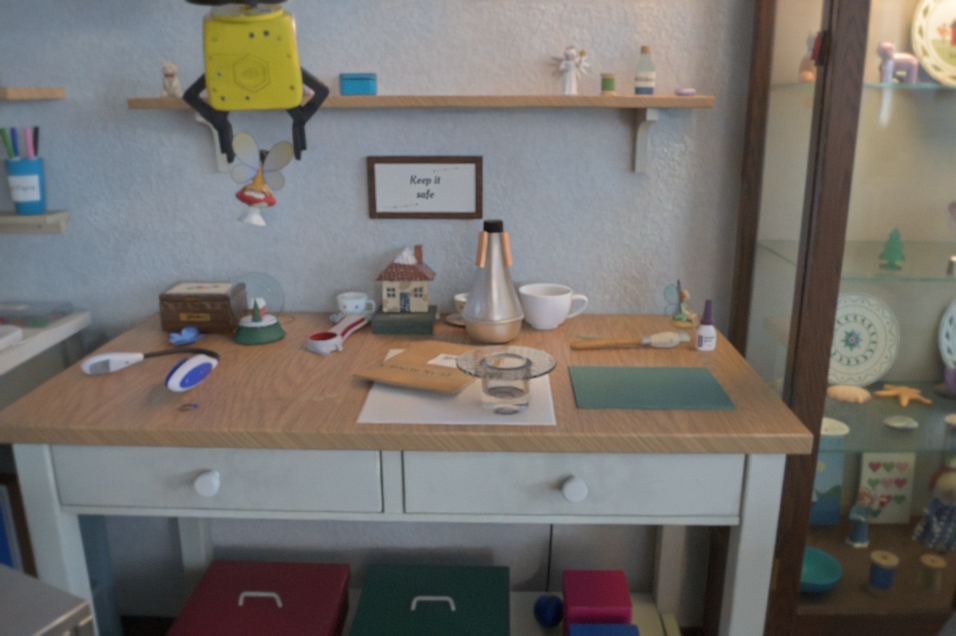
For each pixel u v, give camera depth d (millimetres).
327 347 1188
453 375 1077
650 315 1390
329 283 1414
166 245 1402
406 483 959
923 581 1249
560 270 1397
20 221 1318
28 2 1293
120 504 979
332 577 1409
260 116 1337
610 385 1043
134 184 1374
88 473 968
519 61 1302
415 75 1312
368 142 1344
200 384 1056
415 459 950
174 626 1271
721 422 933
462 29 1290
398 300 1313
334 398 1008
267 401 997
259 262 1407
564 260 1392
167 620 1608
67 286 1428
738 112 1315
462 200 1354
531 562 1559
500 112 1325
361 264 1403
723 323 1415
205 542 1485
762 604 989
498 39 1293
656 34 1284
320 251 1398
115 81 1326
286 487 965
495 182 1357
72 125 1348
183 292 1272
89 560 1506
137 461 961
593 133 1331
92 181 1374
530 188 1359
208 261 1408
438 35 1294
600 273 1396
